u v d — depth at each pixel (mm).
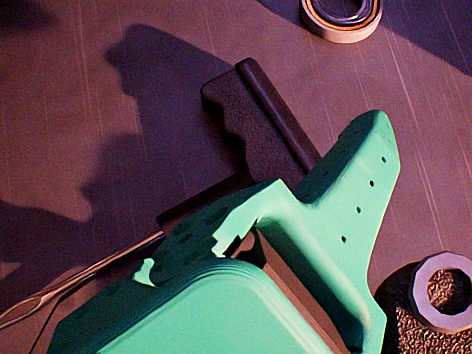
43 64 238
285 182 209
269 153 212
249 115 216
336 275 134
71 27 244
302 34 243
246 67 220
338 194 142
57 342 120
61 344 118
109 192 222
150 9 246
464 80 238
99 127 230
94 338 109
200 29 244
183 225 133
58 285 206
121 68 238
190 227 127
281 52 241
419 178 225
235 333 108
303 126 231
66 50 240
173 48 241
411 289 177
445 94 236
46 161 226
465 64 240
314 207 135
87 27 244
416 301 175
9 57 239
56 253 215
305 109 233
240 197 125
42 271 213
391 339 175
